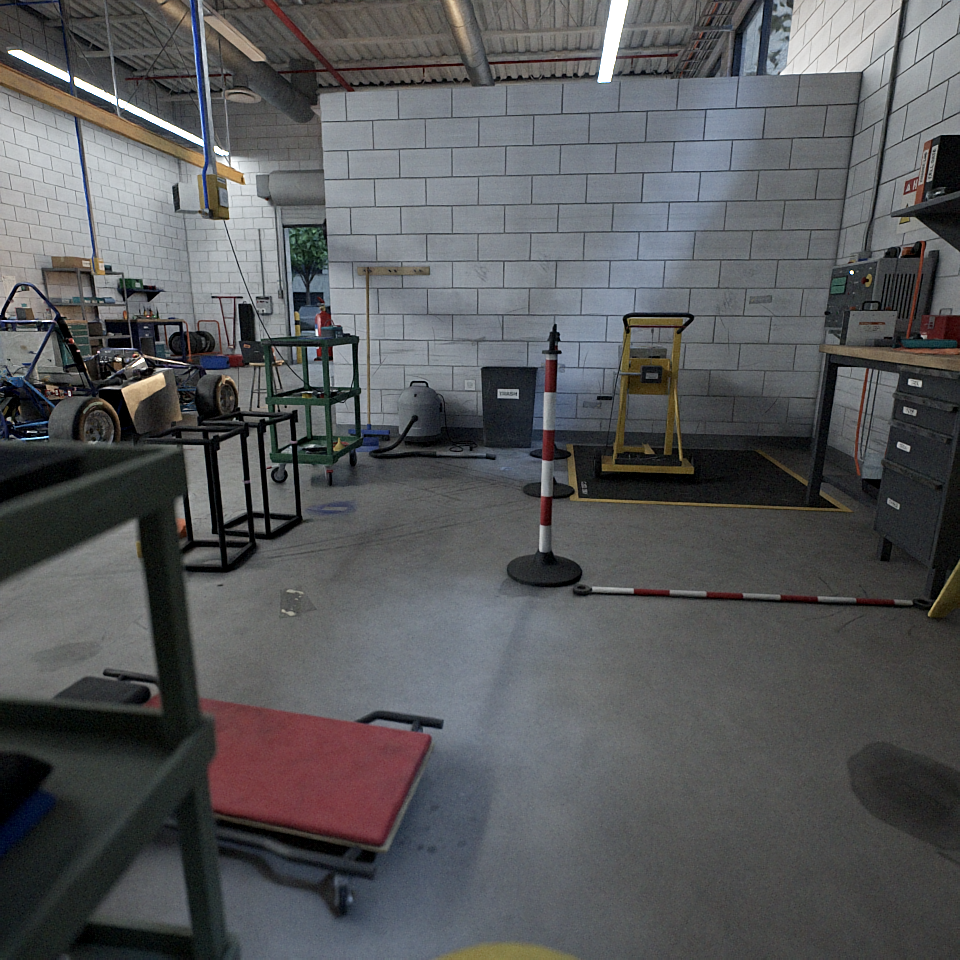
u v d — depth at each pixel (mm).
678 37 9401
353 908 1087
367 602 2243
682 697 1694
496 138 4613
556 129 4548
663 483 3847
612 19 6349
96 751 732
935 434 2219
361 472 4092
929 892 1123
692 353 4807
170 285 11980
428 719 1449
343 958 1002
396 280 4956
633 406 4962
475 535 2932
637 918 1071
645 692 1715
